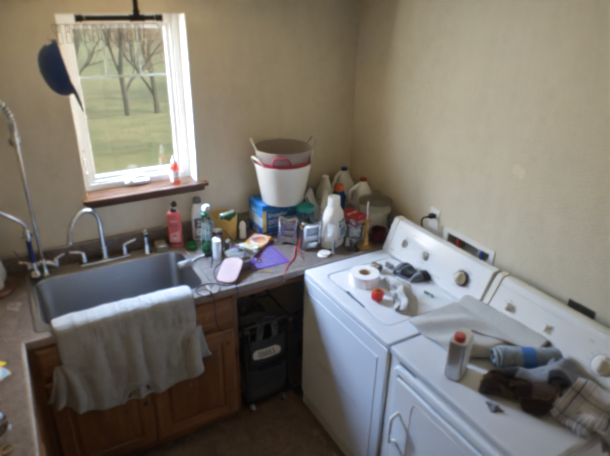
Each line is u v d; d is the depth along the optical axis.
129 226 2.728
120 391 2.324
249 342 2.682
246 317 3.000
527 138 2.137
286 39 2.767
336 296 2.379
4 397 1.764
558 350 1.925
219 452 2.685
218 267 2.614
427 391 1.916
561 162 2.025
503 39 2.142
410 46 2.626
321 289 2.474
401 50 2.690
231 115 2.776
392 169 2.954
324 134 3.129
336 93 3.059
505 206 2.307
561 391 1.773
